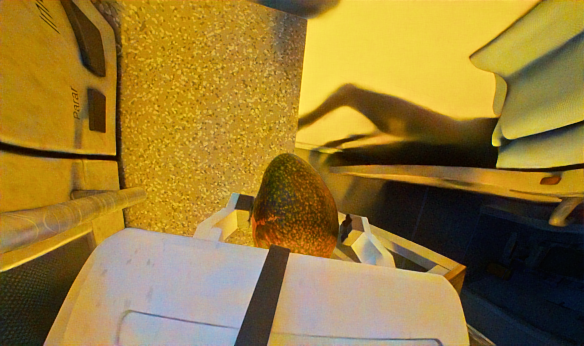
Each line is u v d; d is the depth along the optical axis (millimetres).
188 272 72
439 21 134
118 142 146
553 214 266
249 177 195
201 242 82
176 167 171
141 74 129
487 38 142
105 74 98
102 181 124
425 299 86
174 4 113
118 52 116
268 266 78
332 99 388
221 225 103
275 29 142
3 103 58
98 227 124
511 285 1972
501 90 171
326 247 126
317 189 117
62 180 84
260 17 134
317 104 428
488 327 1659
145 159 160
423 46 167
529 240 2923
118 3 106
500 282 2056
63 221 53
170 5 113
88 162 105
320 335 69
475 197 1700
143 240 76
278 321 69
